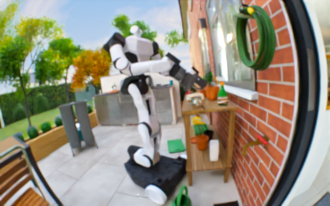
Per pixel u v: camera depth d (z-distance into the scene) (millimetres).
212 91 1152
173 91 2944
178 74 700
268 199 427
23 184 195
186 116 928
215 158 1065
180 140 2037
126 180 1187
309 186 480
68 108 1559
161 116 2838
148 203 880
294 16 235
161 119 2852
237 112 1008
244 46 580
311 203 325
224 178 1020
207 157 1157
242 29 543
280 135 419
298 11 209
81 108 1716
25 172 237
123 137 2392
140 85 983
